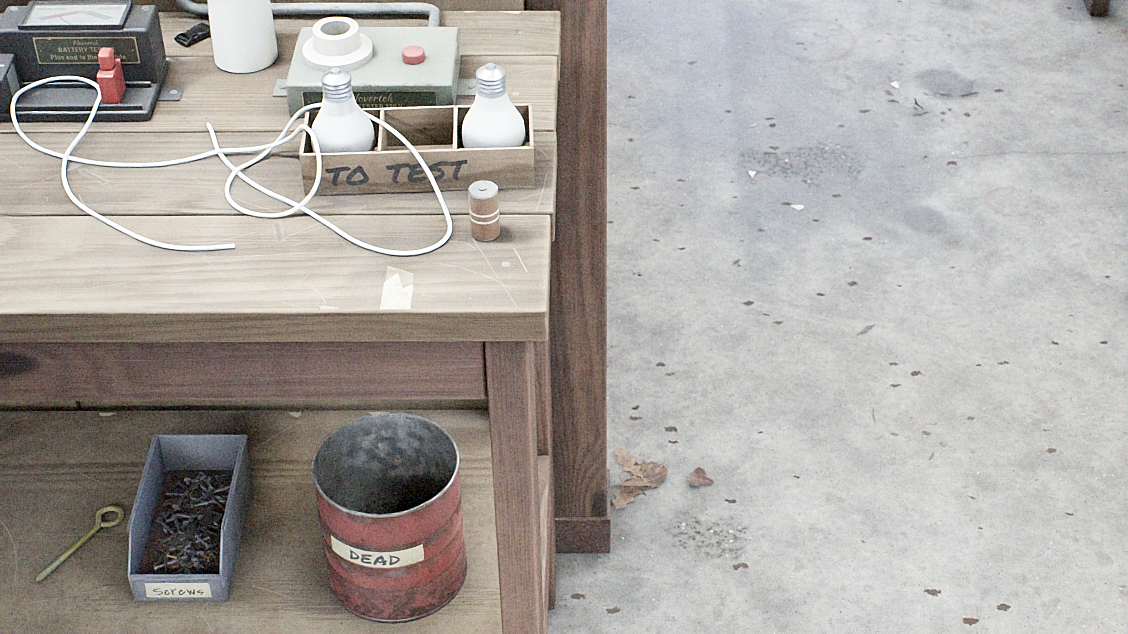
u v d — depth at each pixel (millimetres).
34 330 1436
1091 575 2367
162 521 1961
